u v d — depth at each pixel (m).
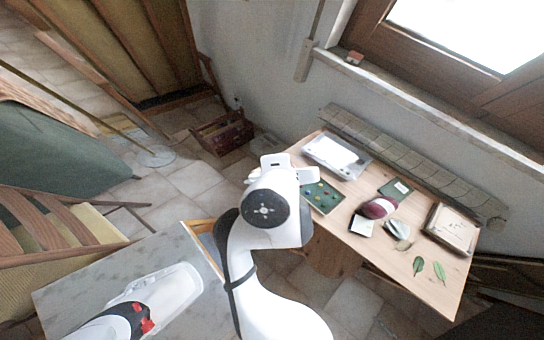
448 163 0.664
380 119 0.697
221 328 0.438
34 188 0.680
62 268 0.549
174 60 0.970
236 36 0.826
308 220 0.246
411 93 0.563
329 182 0.613
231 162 1.337
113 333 0.292
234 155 1.374
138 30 0.737
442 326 1.034
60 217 0.489
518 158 0.485
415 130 0.642
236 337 0.844
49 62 1.508
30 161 0.591
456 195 0.646
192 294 0.455
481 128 0.532
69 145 0.684
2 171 0.562
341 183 0.620
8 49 1.496
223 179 1.253
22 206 0.420
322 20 0.546
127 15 0.671
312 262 0.699
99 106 1.373
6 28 1.620
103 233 0.617
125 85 0.940
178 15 0.781
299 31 0.619
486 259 0.920
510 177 0.567
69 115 1.014
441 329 1.025
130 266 0.467
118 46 0.746
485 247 0.911
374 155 0.746
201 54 1.072
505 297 0.997
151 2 0.683
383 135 0.698
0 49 1.480
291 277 1.018
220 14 0.781
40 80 1.395
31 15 1.578
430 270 0.518
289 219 0.195
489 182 0.623
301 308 0.249
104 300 0.425
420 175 0.676
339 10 0.499
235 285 0.237
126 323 0.321
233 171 1.301
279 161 0.325
